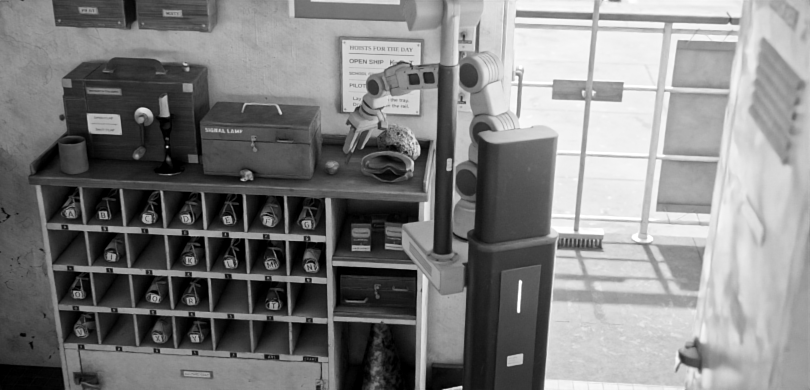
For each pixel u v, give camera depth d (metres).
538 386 2.966
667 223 5.083
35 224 3.761
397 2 3.251
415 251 2.978
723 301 2.025
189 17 3.272
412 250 3.001
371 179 3.269
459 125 3.487
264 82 3.474
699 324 2.229
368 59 3.404
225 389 3.550
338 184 3.228
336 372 3.554
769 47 1.775
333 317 3.401
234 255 3.361
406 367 3.888
